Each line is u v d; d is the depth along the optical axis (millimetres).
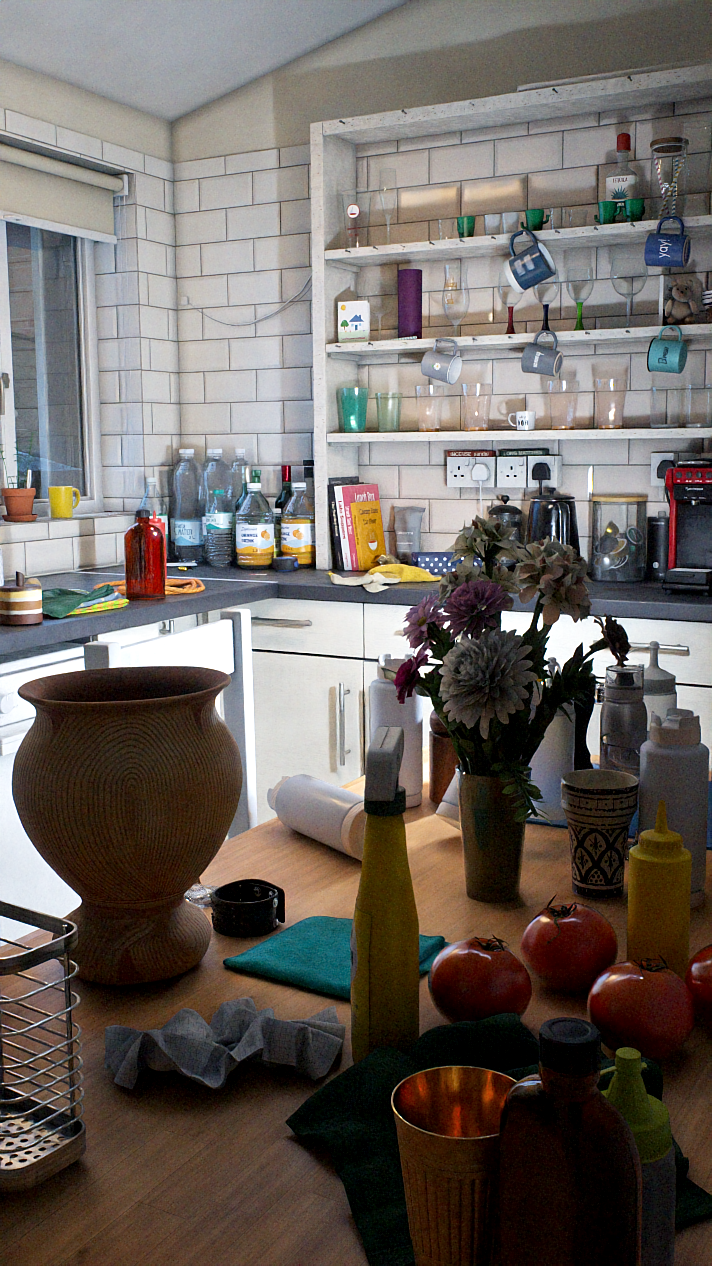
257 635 3394
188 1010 1084
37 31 3215
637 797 1421
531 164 3428
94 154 3645
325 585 3253
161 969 1187
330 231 3561
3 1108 952
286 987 1199
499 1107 762
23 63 3363
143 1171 896
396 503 3752
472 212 3525
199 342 4014
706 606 2794
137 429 3923
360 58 3634
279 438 3915
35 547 3519
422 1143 704
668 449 3350
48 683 1249
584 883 1425
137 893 1171
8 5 3059
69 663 2637
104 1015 1143
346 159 3619
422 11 3527
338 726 3310
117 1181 884
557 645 2992
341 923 1335
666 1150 733
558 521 3315
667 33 3224
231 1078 1027
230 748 1203
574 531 3339
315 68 3705
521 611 3031
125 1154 917
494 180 3483
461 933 1328
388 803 1026
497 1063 1006
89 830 1125
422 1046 997
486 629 1315
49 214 3573
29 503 3485
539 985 1199
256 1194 867
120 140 3755
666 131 3249
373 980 1012
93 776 1119
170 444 4047
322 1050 1041
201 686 1264
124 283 3876
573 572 1310
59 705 1123
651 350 3073
